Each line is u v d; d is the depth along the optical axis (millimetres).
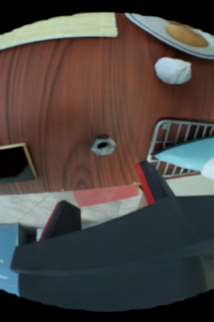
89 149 234
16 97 160
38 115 183
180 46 136
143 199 1589
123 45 143
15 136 191
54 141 212
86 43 133
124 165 269
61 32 104
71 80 165
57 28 96
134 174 288
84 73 163
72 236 56
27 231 1508
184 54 162
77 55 144
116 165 265
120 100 198
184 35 107
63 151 225
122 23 109
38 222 1438
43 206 1306
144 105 210
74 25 97
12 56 119
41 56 132
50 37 108
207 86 208
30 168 217
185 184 666
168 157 231
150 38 137
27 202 1233
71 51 138
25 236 1418
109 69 166
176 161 223
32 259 54
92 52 145
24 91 158
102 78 173
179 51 158
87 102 189
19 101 164
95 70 163
